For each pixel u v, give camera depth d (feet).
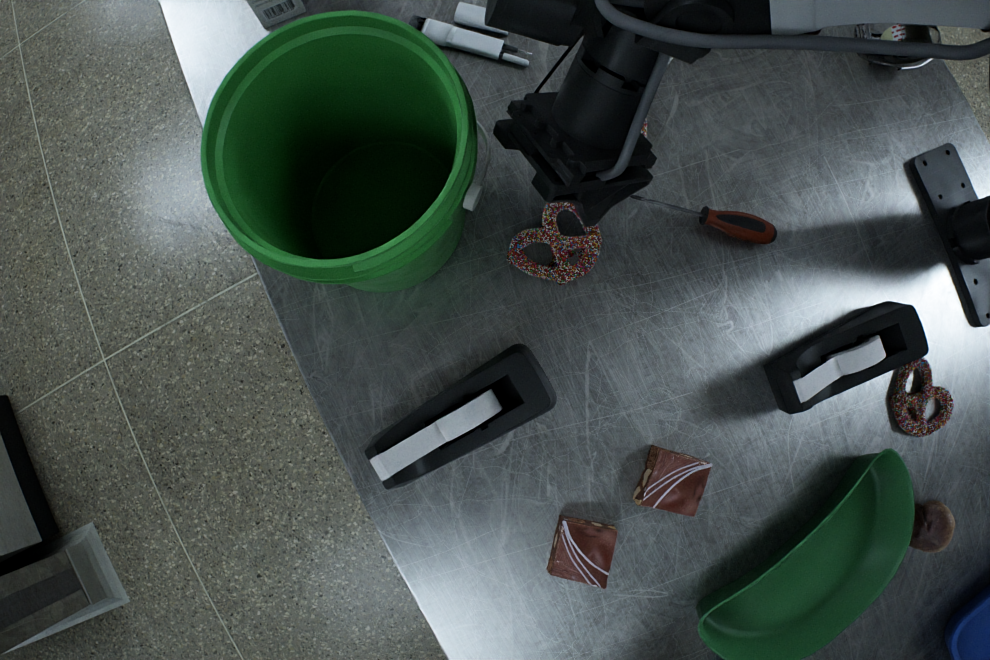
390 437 1.585
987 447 1.744
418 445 1.565
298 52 1.218
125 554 4.496
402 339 1.755
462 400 1.603
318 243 1.760
